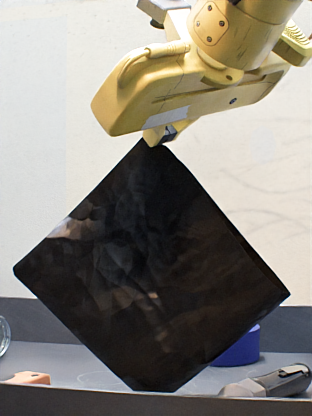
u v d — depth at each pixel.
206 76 0.702
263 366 1.010
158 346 0.819
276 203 1.241
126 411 0.680
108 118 0.688
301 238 1.234
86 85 1.307
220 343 0.802
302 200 1.231
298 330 1.079
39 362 1.047
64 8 1.310
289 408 0.645
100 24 1.296
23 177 1.342
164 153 0.795
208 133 1.262
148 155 0.800
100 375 0.981
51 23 1.317
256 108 1.241
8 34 1.337
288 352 1.084
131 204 0.806
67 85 1.316
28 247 1.347
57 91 1.320
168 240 0.805
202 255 0.790
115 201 0.802
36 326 1.174
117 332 0.821
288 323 1.082
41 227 1.339
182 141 1.273
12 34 1.335
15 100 1.339
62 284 0.802
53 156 1.327
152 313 0.818
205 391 0.903
